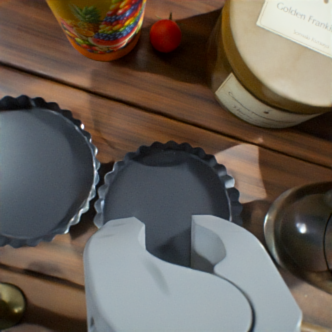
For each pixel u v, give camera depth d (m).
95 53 0.279
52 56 0.294
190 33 0.307
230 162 0.302
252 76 0.225
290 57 0.225
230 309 0.108
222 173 0.289
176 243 0.291
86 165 0.289
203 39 0.307
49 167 0.286
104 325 0.106
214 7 0.310
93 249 0.146
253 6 0.225
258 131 0.306
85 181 0.288
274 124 0.286
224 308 0.108
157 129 0.298
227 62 0.248
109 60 0.296
